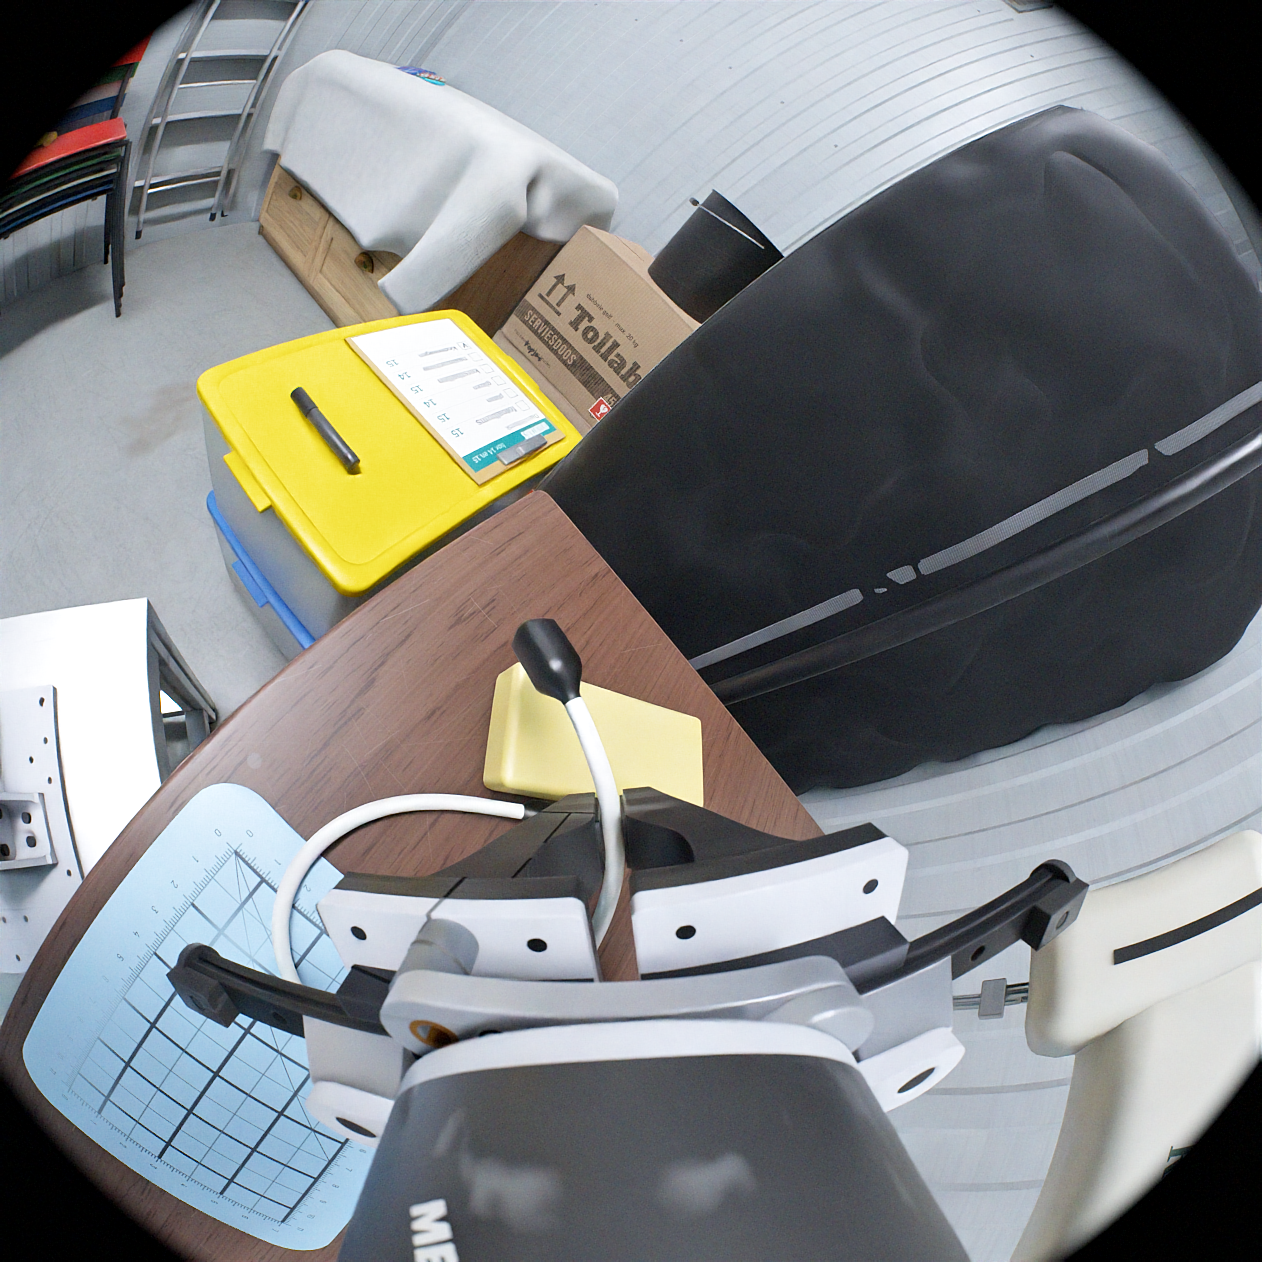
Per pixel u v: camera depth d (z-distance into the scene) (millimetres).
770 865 56
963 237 159
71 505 372
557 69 541
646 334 817
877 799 521
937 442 269
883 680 422
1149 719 243
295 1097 57
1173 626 196
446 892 55
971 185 125
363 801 127
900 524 324
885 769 492
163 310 536
